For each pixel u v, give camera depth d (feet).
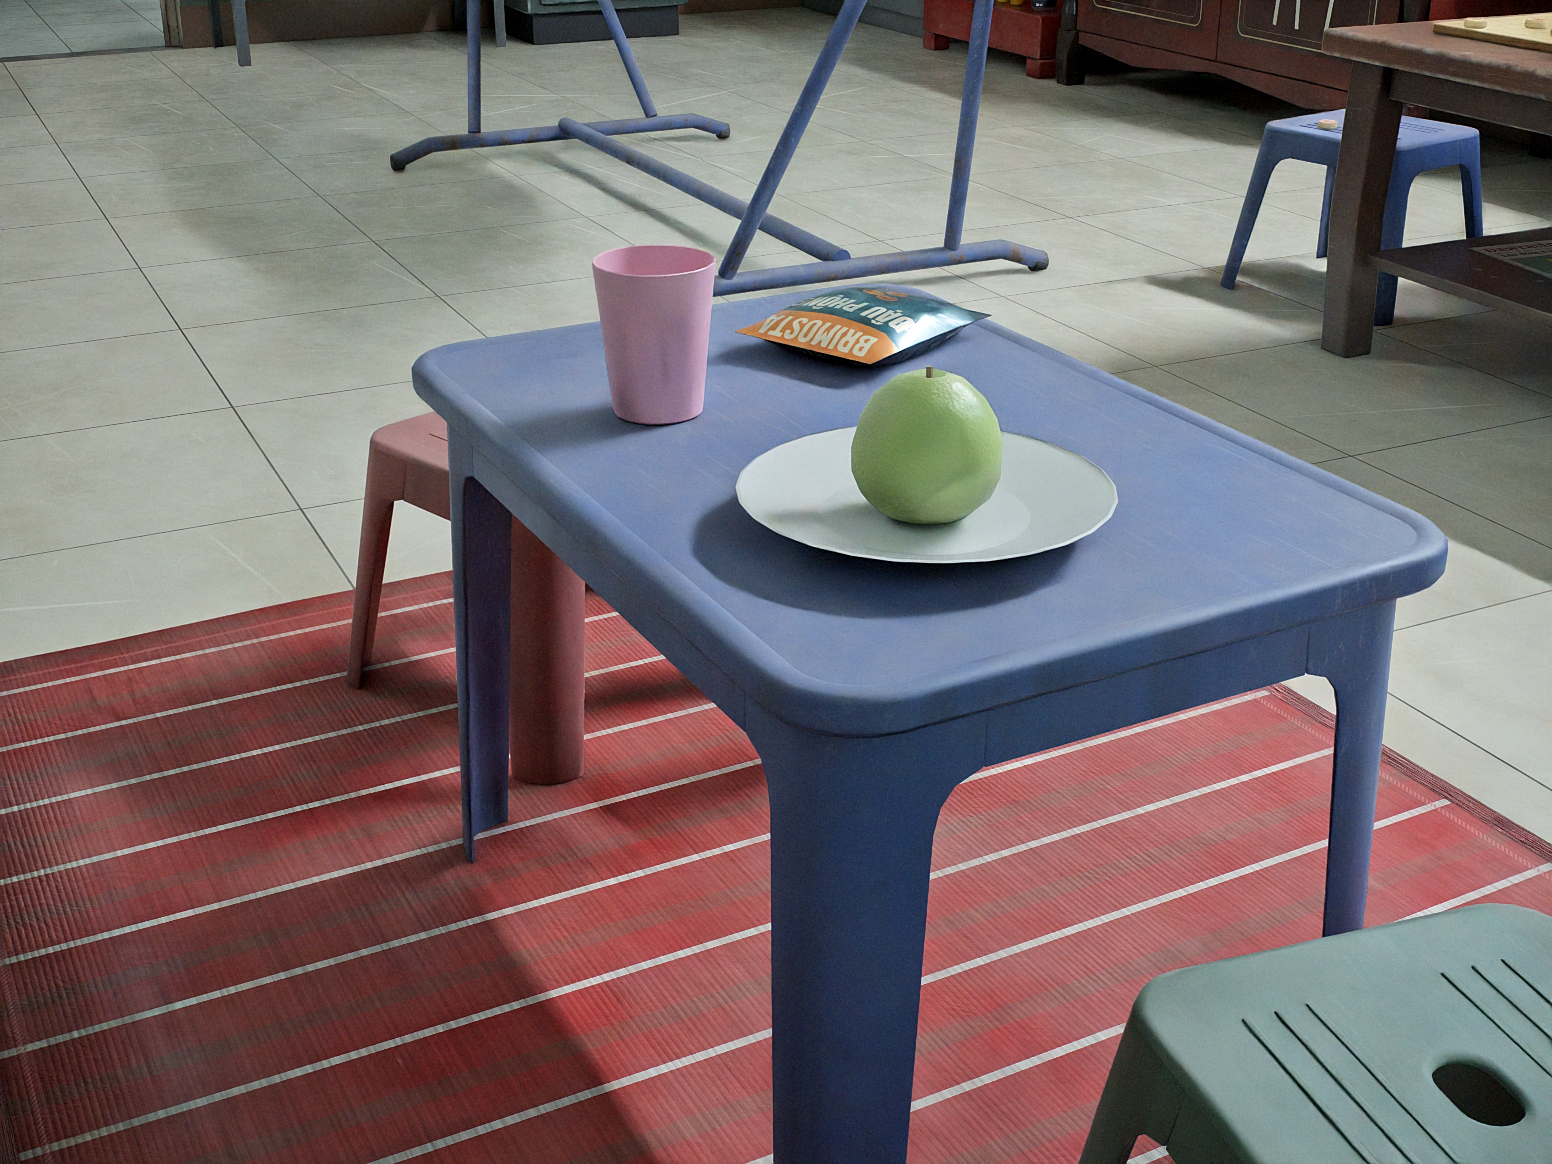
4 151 13.137
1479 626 6.036
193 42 17.541
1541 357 8.682
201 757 5.239
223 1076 3.983
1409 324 9.169
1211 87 15.467
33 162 12.781
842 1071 3.106
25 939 4.438
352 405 8.053
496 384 4.117
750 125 13.904
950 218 9.590
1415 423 7.835
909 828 2.953
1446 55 7.604
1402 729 5.407
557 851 4.797
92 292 9.727
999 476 3.296
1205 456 3.701
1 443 7.628
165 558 6.547
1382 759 5.219
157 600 6.227
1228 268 9.736
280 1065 4.017
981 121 14.051
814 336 4.211
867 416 3.272
